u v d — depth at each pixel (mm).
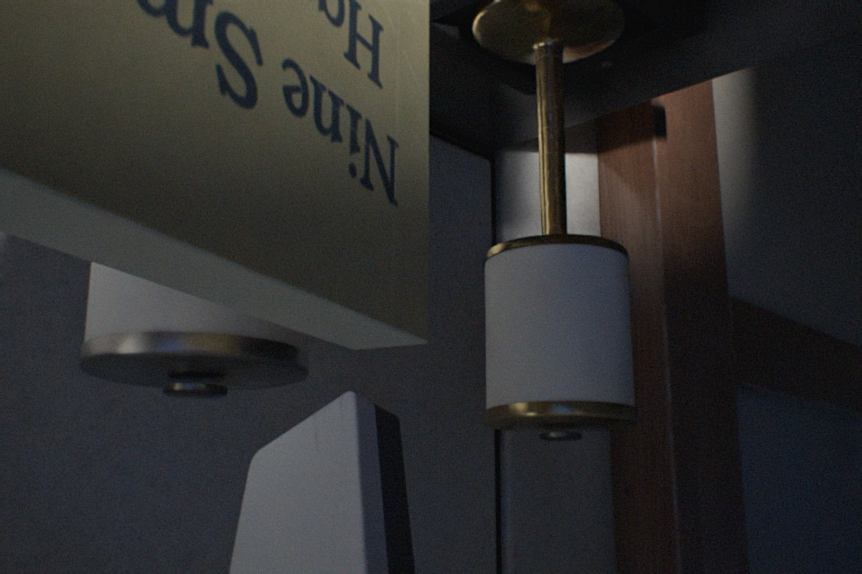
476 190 717
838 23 556
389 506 105
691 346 821
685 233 848
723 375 857
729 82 996
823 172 1164
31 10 135
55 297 458
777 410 967
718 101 968
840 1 533
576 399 441
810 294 1067
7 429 431
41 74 135
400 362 626
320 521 106
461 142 732
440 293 667
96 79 145
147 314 292
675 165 855
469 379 675
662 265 791
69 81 140
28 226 150
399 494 108
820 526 999
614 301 461
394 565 100
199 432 505
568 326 449
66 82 139
